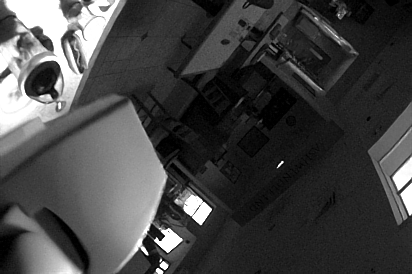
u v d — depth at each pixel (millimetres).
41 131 115
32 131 171
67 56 578
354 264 1913
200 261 6726
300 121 7611
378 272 1552
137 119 150
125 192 136
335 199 3315
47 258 95
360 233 2203
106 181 125
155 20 2293
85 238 116
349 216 2639
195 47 1377
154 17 2240
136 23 2088
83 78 738
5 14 351
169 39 2824
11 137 151
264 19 5667
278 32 2926
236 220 6264
